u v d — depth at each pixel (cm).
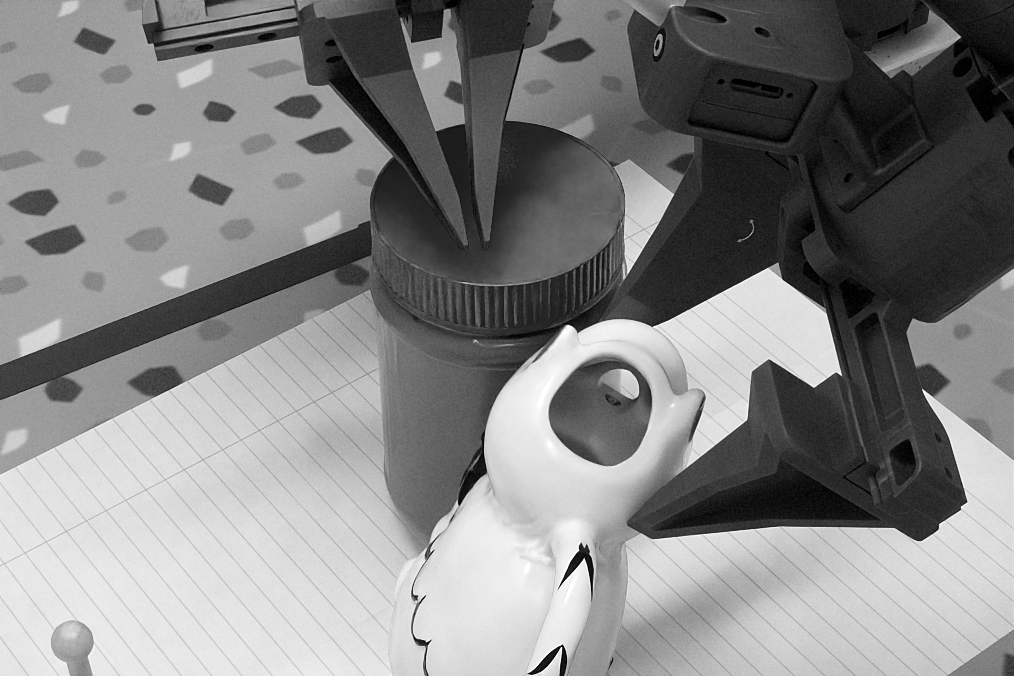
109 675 72.9
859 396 53.5
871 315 54.8
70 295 87.1
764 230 62.6
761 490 57.1
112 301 86.8
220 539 77.3
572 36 99.9
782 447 51.4
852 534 77.2
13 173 92.9
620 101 96.2
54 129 95.2
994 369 83.4
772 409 52.0
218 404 82.4
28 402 82.6
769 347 84.3
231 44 65.2
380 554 76.7
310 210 90.9
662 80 49.9
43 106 96.4
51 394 82.9
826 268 53.5
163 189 92.0
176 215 90.7
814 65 49.9
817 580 75.6
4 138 94.7
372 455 80.3
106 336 85.2
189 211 90.9
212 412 82.0
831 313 56.1
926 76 53.8
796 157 56.9
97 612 74.9
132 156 93.7
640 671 72.8
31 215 90.8
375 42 62.9
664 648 73.5
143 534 77.5
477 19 63.2
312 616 74.7
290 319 85.9
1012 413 81.6
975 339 84.6
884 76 52.6
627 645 73.6
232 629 74.3
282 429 81.3
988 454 80.0
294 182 92.3
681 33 49.1
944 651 73.3
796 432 51.7
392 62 63.4
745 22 50.3
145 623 74.5
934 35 97.4
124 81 97.7
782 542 76.9
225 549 77.0
